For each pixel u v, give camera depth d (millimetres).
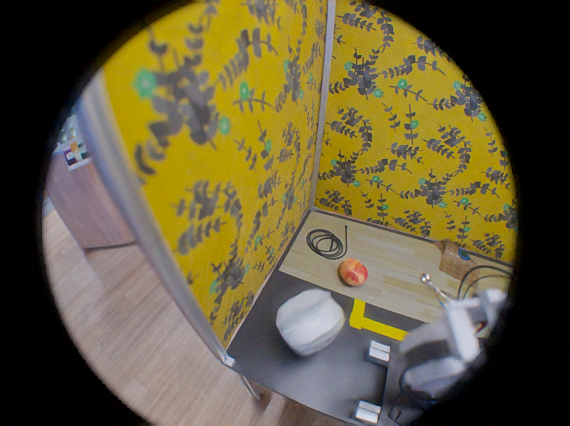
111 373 1023
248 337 574
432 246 839
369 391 463
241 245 467
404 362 472
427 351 213
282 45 385
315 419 926
